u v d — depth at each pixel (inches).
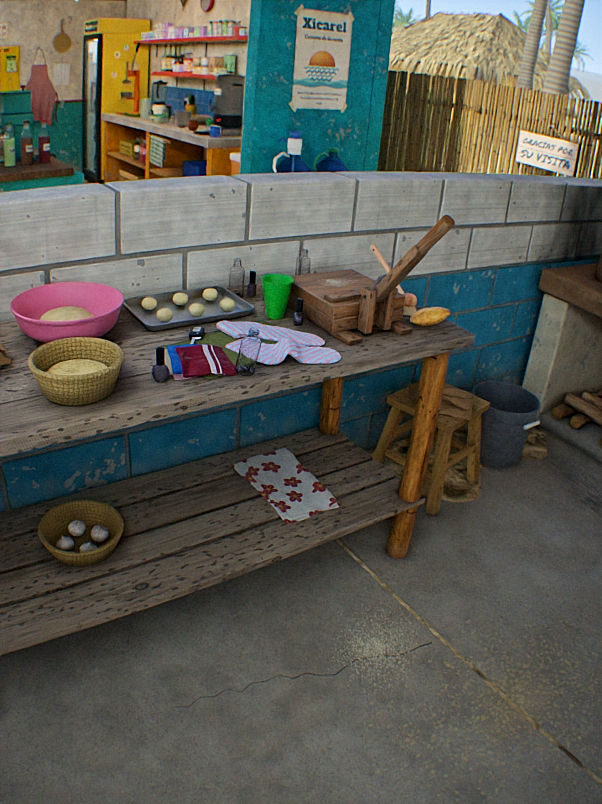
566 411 114.89
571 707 61.90
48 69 268.13
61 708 57.84
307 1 134.67
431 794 52.80
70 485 76.35
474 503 94.77
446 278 98.19
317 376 58.43
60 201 61.44
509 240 102.93
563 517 92.75
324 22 139.42
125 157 250.56
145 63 260.13
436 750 57.35
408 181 85.61
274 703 61.64
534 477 101.96
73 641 65.84
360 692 63.61
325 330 66.01
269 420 90.24
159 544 68.01
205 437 85.16
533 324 117.23
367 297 63.24
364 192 82.32
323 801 51.86
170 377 54.47
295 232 79.14
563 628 72.62
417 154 177.36
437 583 79.16
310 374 57.85
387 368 99.61
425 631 71.83
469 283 101.78
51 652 64.00
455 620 73.57
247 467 82.13
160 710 59.43
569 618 74.14
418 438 74.51
